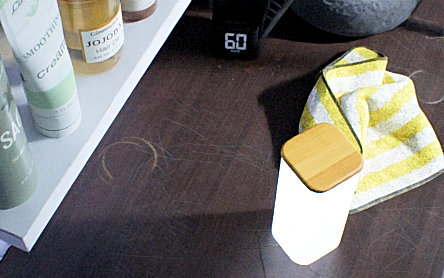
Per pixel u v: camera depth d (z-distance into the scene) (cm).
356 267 90.3
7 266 89.7
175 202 94.4
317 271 90.0
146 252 90.9
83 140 60.4
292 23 109.2
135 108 101.4
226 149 98.4
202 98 102.3
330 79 100.5
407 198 95.1
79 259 90.3
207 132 99.6
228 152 98.1
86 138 60.5
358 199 94.4
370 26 103.3
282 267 90.2
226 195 95.0
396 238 92.3
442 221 93.5
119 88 63.0
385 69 105.3
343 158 78.6
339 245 91.8
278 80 104.0
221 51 104.5
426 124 96.5
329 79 100.4
